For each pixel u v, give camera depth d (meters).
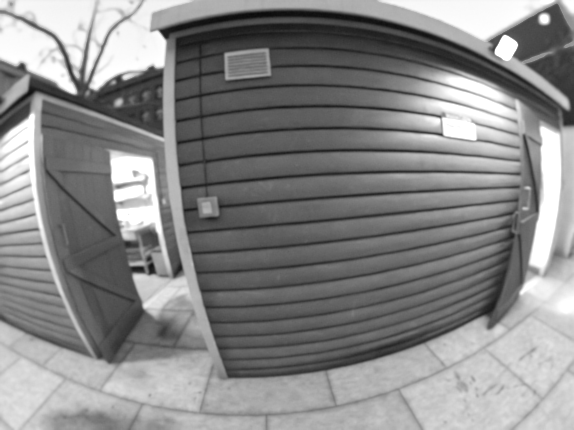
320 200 0.941
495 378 0.640
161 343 1.453
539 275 1.305
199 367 1.228
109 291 1.393
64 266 0.925
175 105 0.817
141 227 2.892
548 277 1.211
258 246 0.965
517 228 0.867
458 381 0.761
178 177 0.880
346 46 0.793
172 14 0.611
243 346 1.084
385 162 0.917
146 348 1.361
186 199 0.907
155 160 2.597
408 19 0.654
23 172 0.786
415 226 0.991
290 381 1.105
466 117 0.876
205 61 0.782
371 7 0.642
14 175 0.778
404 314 1.108
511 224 1.050
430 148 0.911
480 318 1.199
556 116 0.877
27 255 0.903
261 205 0.932
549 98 0.825
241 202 0.922
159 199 2.695
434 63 0.811
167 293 2.387
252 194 0.918
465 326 1.190
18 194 0.811
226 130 0.857
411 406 0.734
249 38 0.768
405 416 0.686
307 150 0.892
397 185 0.942
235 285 1.000
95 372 0.964
